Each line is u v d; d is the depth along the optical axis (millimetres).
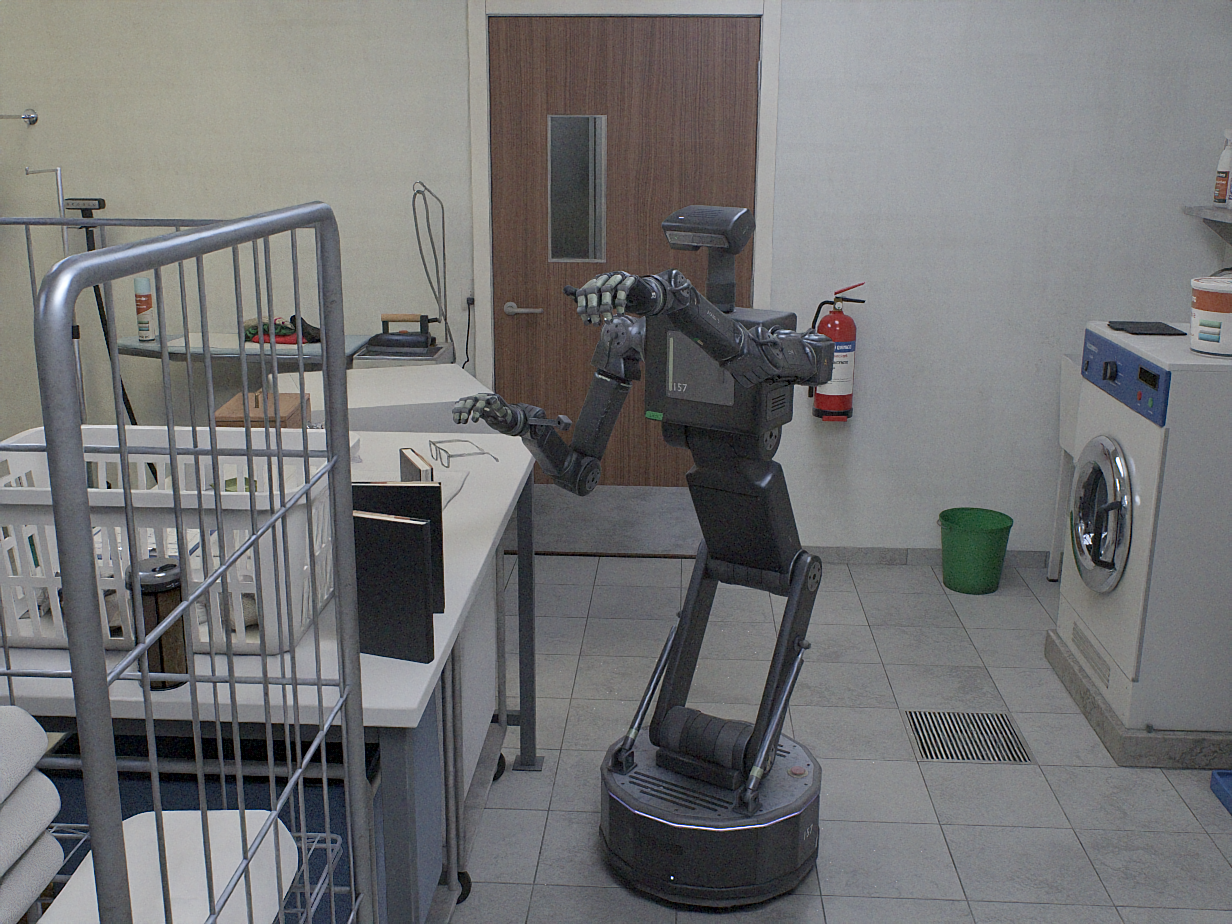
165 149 4878
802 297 4890
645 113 4745
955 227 4791
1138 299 4823
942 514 4919
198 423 5155
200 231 1078
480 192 4839
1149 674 3494
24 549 1903
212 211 4930
